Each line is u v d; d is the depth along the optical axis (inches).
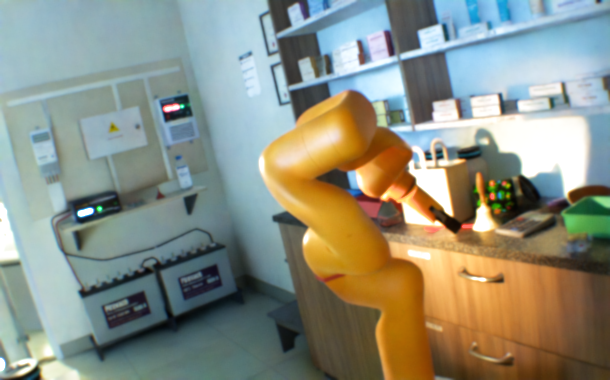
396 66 78.83
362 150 30.22
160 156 145.77
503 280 50.71
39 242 129.52
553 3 47.88
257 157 130.65
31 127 127.28
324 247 34.19
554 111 49.30
